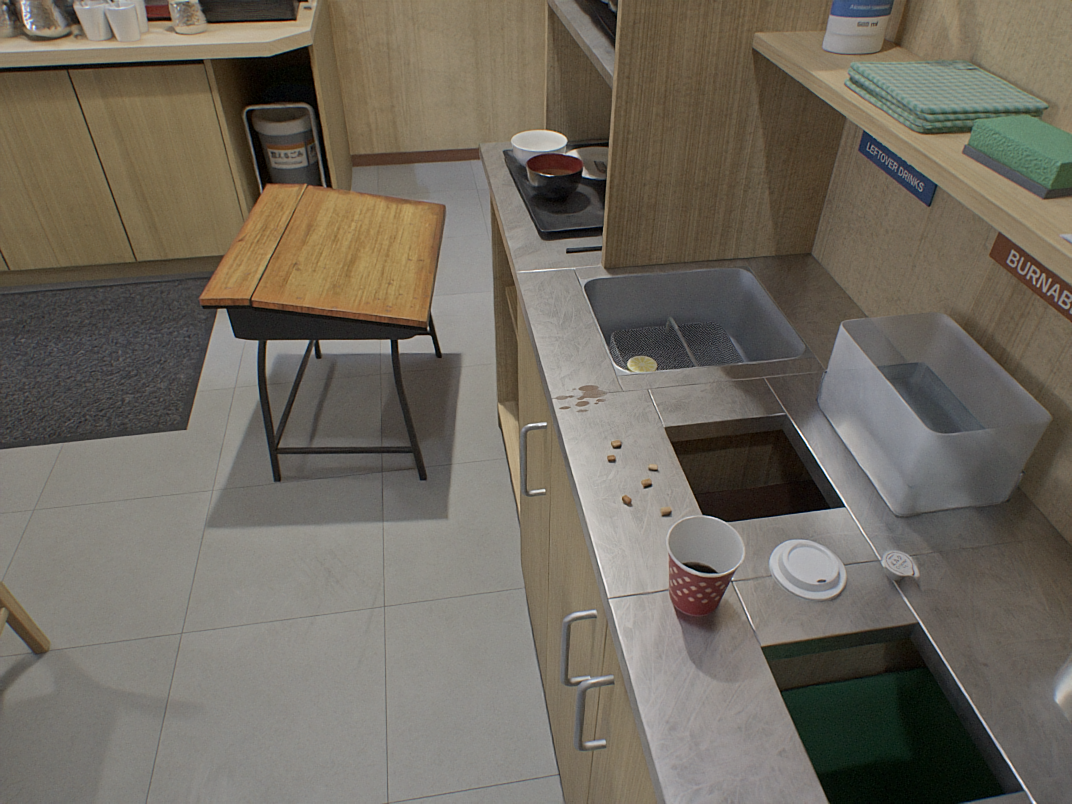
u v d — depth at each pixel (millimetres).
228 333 2632
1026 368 896
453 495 2064
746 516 1220
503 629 1746
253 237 1925
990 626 772
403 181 3610
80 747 1520
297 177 2910
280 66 3397
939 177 746
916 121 800
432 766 1504
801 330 1177
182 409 2316
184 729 1553
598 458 953
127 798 1446
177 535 1943
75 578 1835
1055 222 648
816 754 1037
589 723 1008
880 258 1162
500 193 1538
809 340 1157
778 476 1212
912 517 885
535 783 1482
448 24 3409
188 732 1548
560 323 1182
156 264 2897
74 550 1900
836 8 997
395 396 2383
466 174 3682
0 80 2358
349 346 2583
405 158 3750
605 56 1208
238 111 2765
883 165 1124
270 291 1745
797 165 1252
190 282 2877
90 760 1500
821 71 965
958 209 983
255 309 1727
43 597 1792
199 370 2467
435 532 1964
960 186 718
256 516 1996
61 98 2421
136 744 1527
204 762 1502
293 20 2596
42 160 2527
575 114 1722
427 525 1982
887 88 845
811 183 1277
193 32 2443
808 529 869
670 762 662
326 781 1478
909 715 1009
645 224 1272
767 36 1089
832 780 1098
